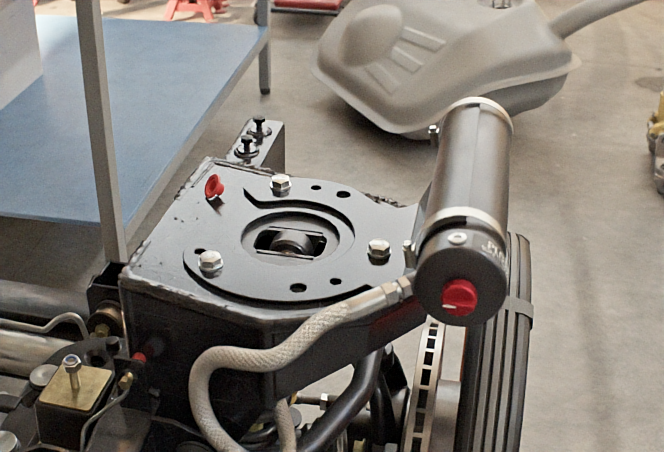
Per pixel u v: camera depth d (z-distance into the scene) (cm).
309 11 332.8
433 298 71.2
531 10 253.8
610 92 295.8
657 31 355.0
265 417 99.4
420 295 71.6
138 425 87.3
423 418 102.3
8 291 147.0
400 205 96.6
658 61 324.1
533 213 225.1
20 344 133.2
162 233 91.2
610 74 310.3
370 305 70.3
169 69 243.3
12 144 203.0
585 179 241.4
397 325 84.2
